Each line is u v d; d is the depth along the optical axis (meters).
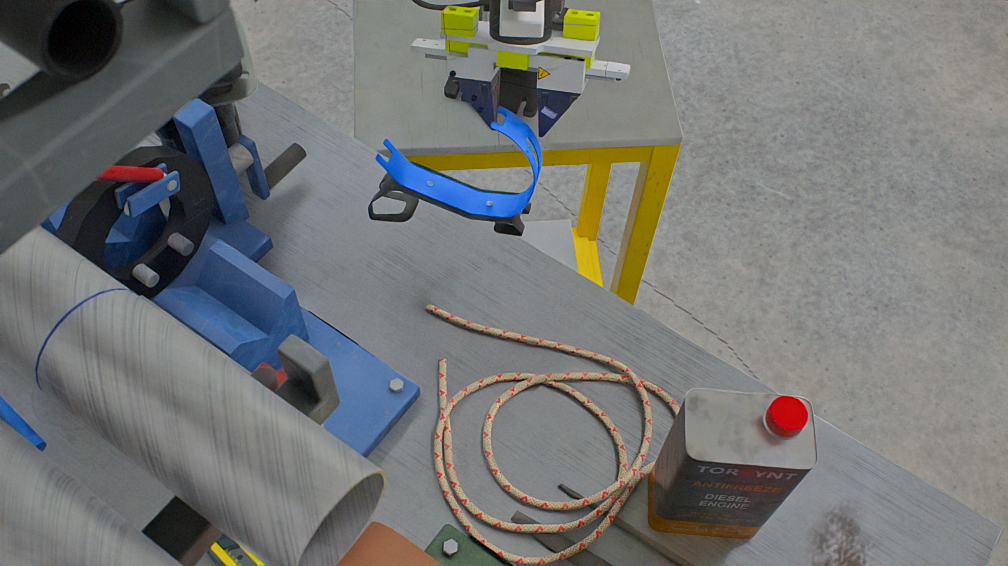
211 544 0.442
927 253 2.227
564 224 1.833
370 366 0.988
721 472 0.785
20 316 0.417
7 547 0.362
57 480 0.389
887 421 1.998
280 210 1.111
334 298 1.052
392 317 1.043
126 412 0.399
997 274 2.204
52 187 0.241
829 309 2.136
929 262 2.214
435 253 1.088
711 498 0.839
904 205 2.298
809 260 2.203
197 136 0.927
